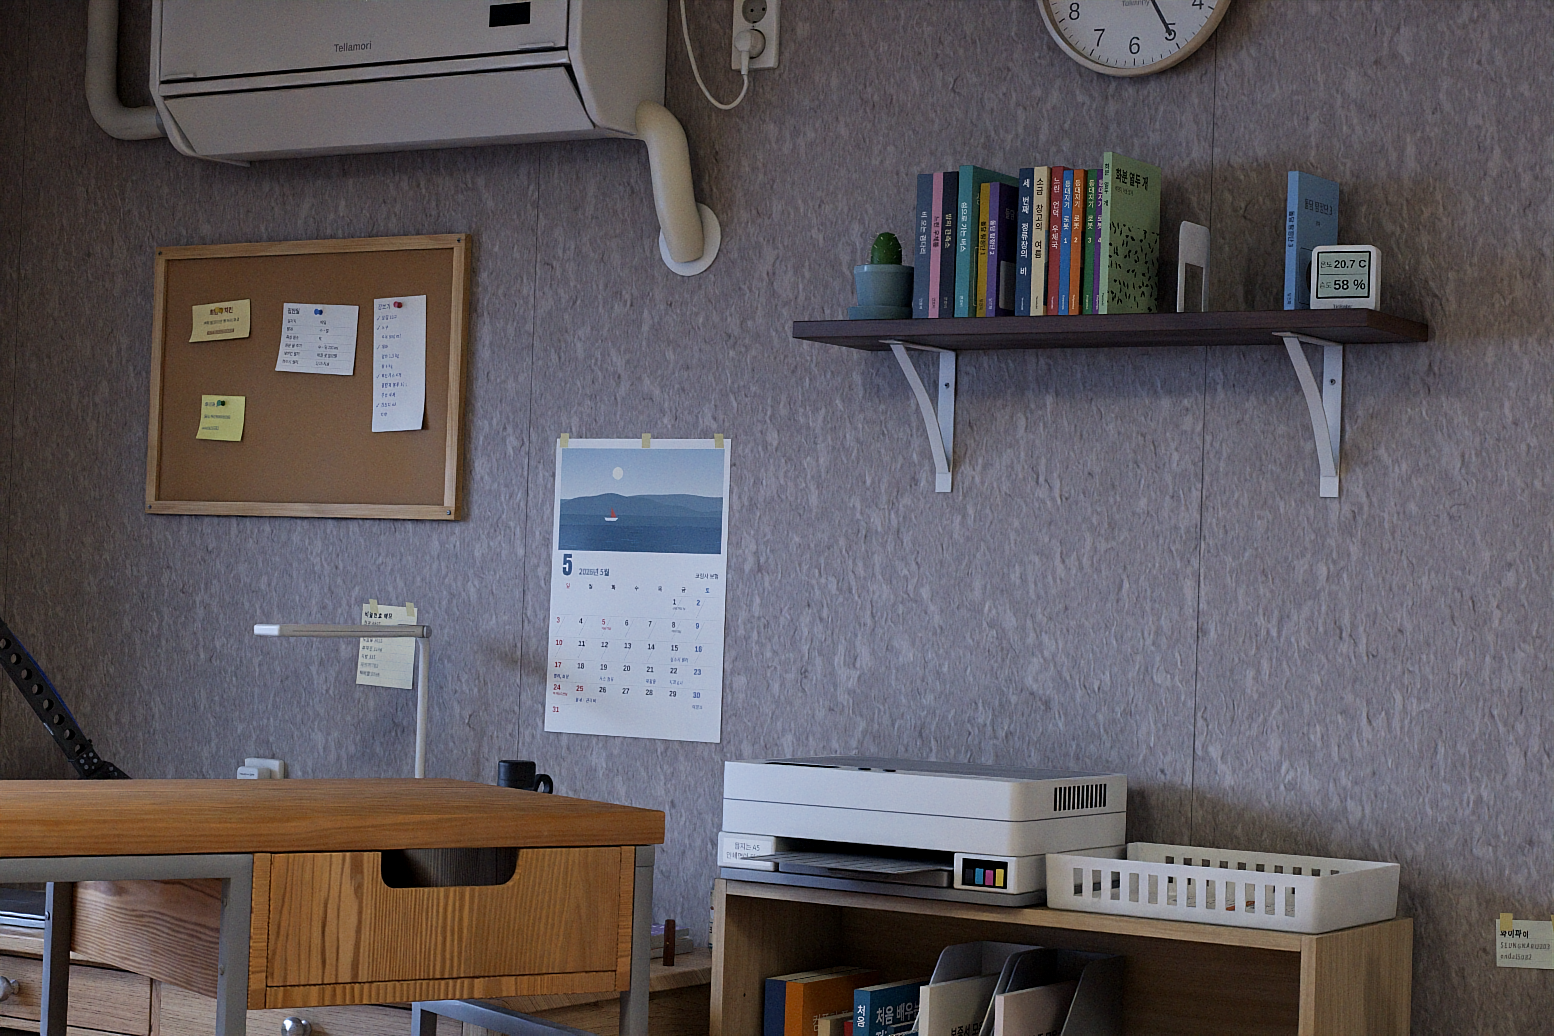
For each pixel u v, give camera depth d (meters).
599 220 4.257
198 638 4.641
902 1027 3.731
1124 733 3.781
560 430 4.279
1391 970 3.487
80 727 4.771
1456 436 3.562
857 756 3.914
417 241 4.415
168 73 4.434
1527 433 3.515
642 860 3.128
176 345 4.679
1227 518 3.717
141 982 3.884
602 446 4.238
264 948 2.890
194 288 4.663
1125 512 3.792
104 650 4.749
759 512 4.091
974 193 3.745
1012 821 3.481
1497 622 3.526
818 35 4.070
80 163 4.821
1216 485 3.726
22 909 4.100
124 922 3.152
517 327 4.329
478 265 4.372
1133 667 3.778
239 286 4.612
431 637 4.392
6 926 4.051
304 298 4.539
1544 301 3.510
